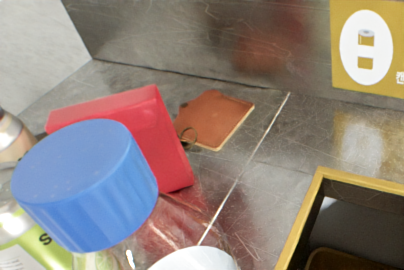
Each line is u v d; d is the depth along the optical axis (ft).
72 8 1.774
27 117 1.651
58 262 0.816
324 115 1.549
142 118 1.065
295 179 1.315
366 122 1.504
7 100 2.686
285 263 1.072
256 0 1.415
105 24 1.772
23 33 2.101
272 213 1.219
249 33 1.529
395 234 2.120
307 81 1.596
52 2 1.856
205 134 1.469
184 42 1.681
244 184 1.312
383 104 1.544
